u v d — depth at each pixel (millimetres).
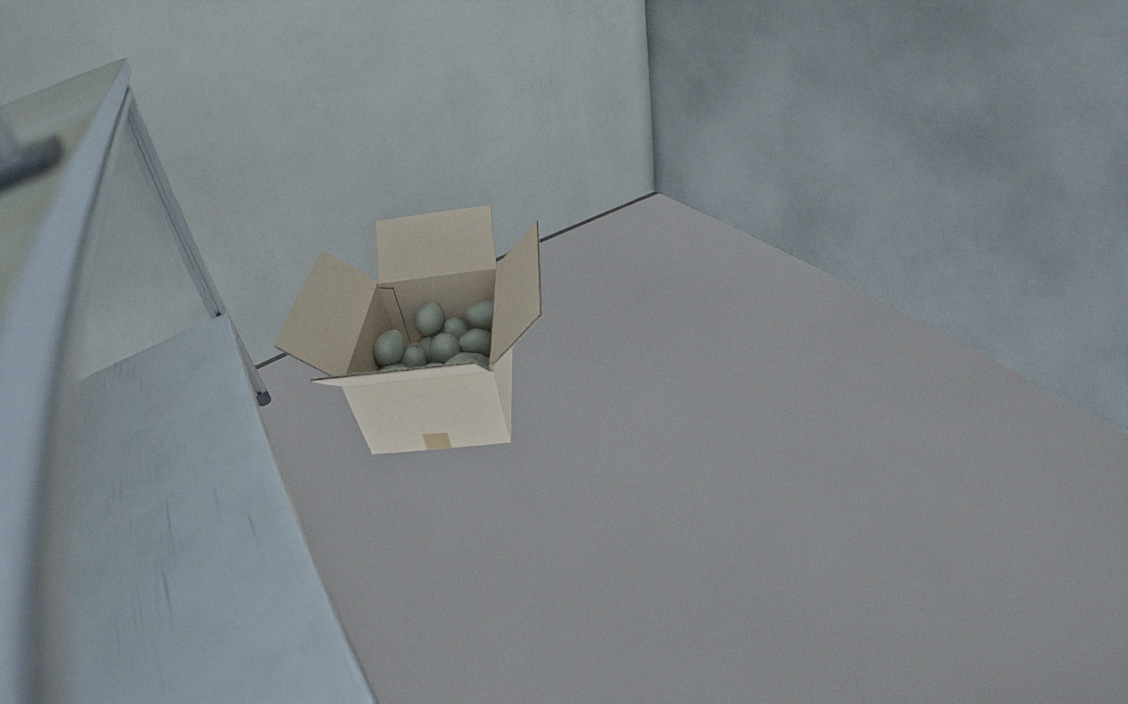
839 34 1056
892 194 1114
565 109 1485
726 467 967
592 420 1092
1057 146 797
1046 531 757
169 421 847
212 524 681
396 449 1058
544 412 1122
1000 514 799
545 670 730
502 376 1056
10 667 87
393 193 1334
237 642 551
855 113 1108
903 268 1161
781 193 1371
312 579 611
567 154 1551
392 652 767
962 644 658
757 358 1168
